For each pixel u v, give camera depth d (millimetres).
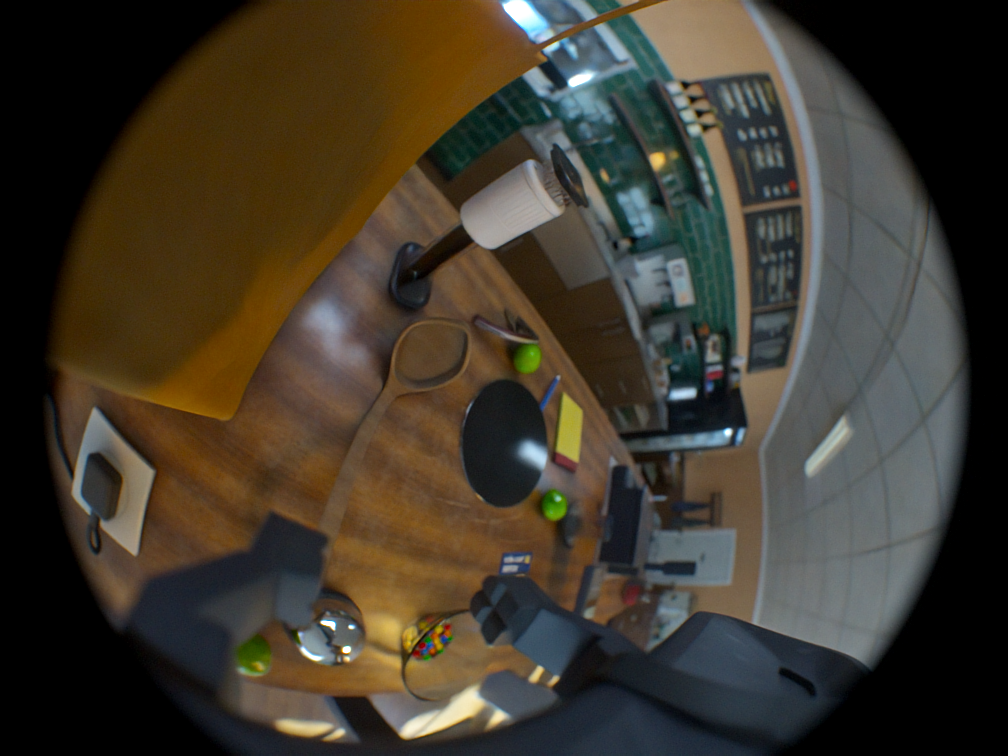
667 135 959
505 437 385
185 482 86
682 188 1226
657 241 1649
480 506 333
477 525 323
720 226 1309
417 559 244
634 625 2839
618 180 1371
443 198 358
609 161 1275
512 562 360
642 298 1935
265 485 145
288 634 98
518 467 398
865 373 615
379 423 245
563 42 2050
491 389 376
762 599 1882
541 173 164
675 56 443
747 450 3643
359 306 241
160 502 60
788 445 2208
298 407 183
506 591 57
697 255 1592
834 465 1015
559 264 1536
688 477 4316
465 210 195
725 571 2766
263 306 94
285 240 69
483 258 418
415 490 263
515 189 165
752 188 922
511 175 163
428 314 314
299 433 180
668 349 2518
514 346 450
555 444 507
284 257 81
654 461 3534
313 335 200
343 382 221
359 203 138
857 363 708
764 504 2926
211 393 66
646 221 1553
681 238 1542
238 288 54
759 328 1776
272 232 53
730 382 2245
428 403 297
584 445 626
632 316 1669
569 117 1085
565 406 552
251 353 119
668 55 458
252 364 137
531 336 419
